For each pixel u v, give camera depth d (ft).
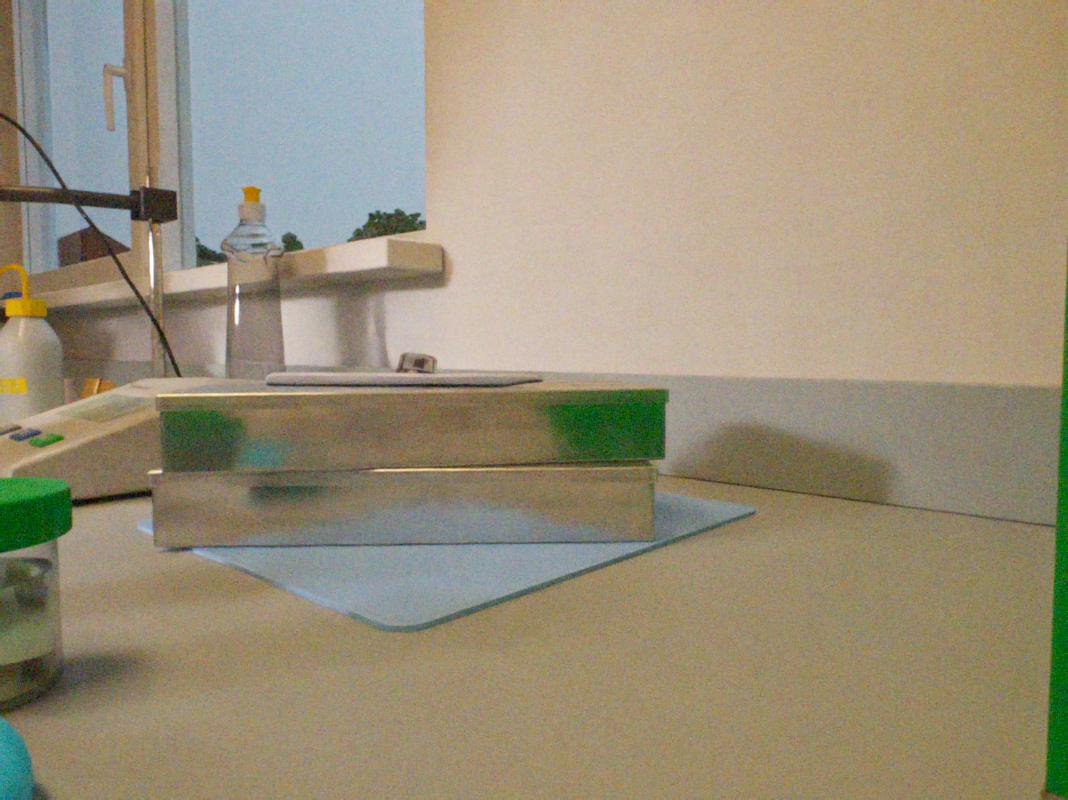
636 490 1.265
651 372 2.071
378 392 1.230
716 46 1.894
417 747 0.636
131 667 0.796
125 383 4.526
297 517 1.245
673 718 0.685
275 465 1.209
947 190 1.560
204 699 0.723
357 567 1.130
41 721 0.681
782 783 0.582
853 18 1.669
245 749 0.633
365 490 1.246
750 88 1.839
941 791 0.571
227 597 1.019
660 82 2.009
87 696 0.730
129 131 5.172
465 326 2.570
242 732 0.661
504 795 0.567
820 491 1.702
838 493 1.675
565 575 1.091
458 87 2.538
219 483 1.231
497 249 2.450
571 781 0.585
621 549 1.229
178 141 5.125
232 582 1.085
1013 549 1.254
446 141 2.591
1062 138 1.424
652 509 1.268
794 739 0.648
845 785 0.579
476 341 2.537
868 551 1.244
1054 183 1.436
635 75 2.061
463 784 0.582
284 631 0.897
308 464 1.218
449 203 2.596
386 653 0.831
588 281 2.204
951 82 1.545
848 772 0.597
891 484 1.599
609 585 1.068
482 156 2.476
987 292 1.520
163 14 5.021
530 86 2.320
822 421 1.692
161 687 0.749
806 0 1.737
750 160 1.848
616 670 0.787
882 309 1.657
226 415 1.190
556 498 1.260
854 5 1.666
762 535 1.351
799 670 0.786
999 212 1.499
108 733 0.660
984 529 1.393
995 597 1.014
